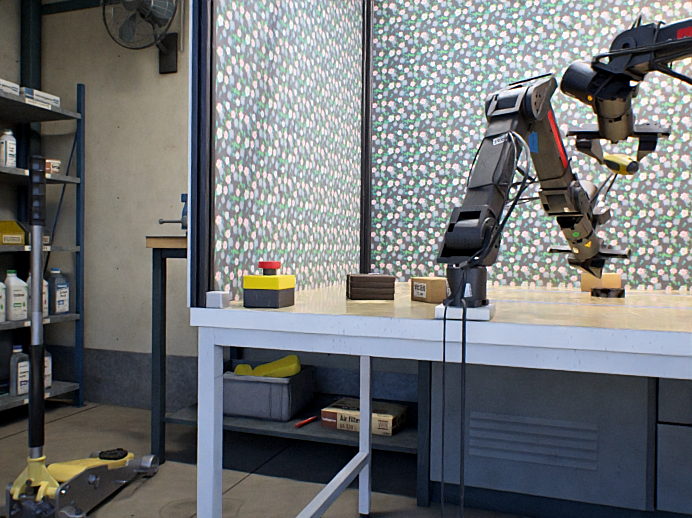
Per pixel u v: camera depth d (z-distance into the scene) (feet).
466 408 6.294
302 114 4.742
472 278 2.865
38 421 5.635
